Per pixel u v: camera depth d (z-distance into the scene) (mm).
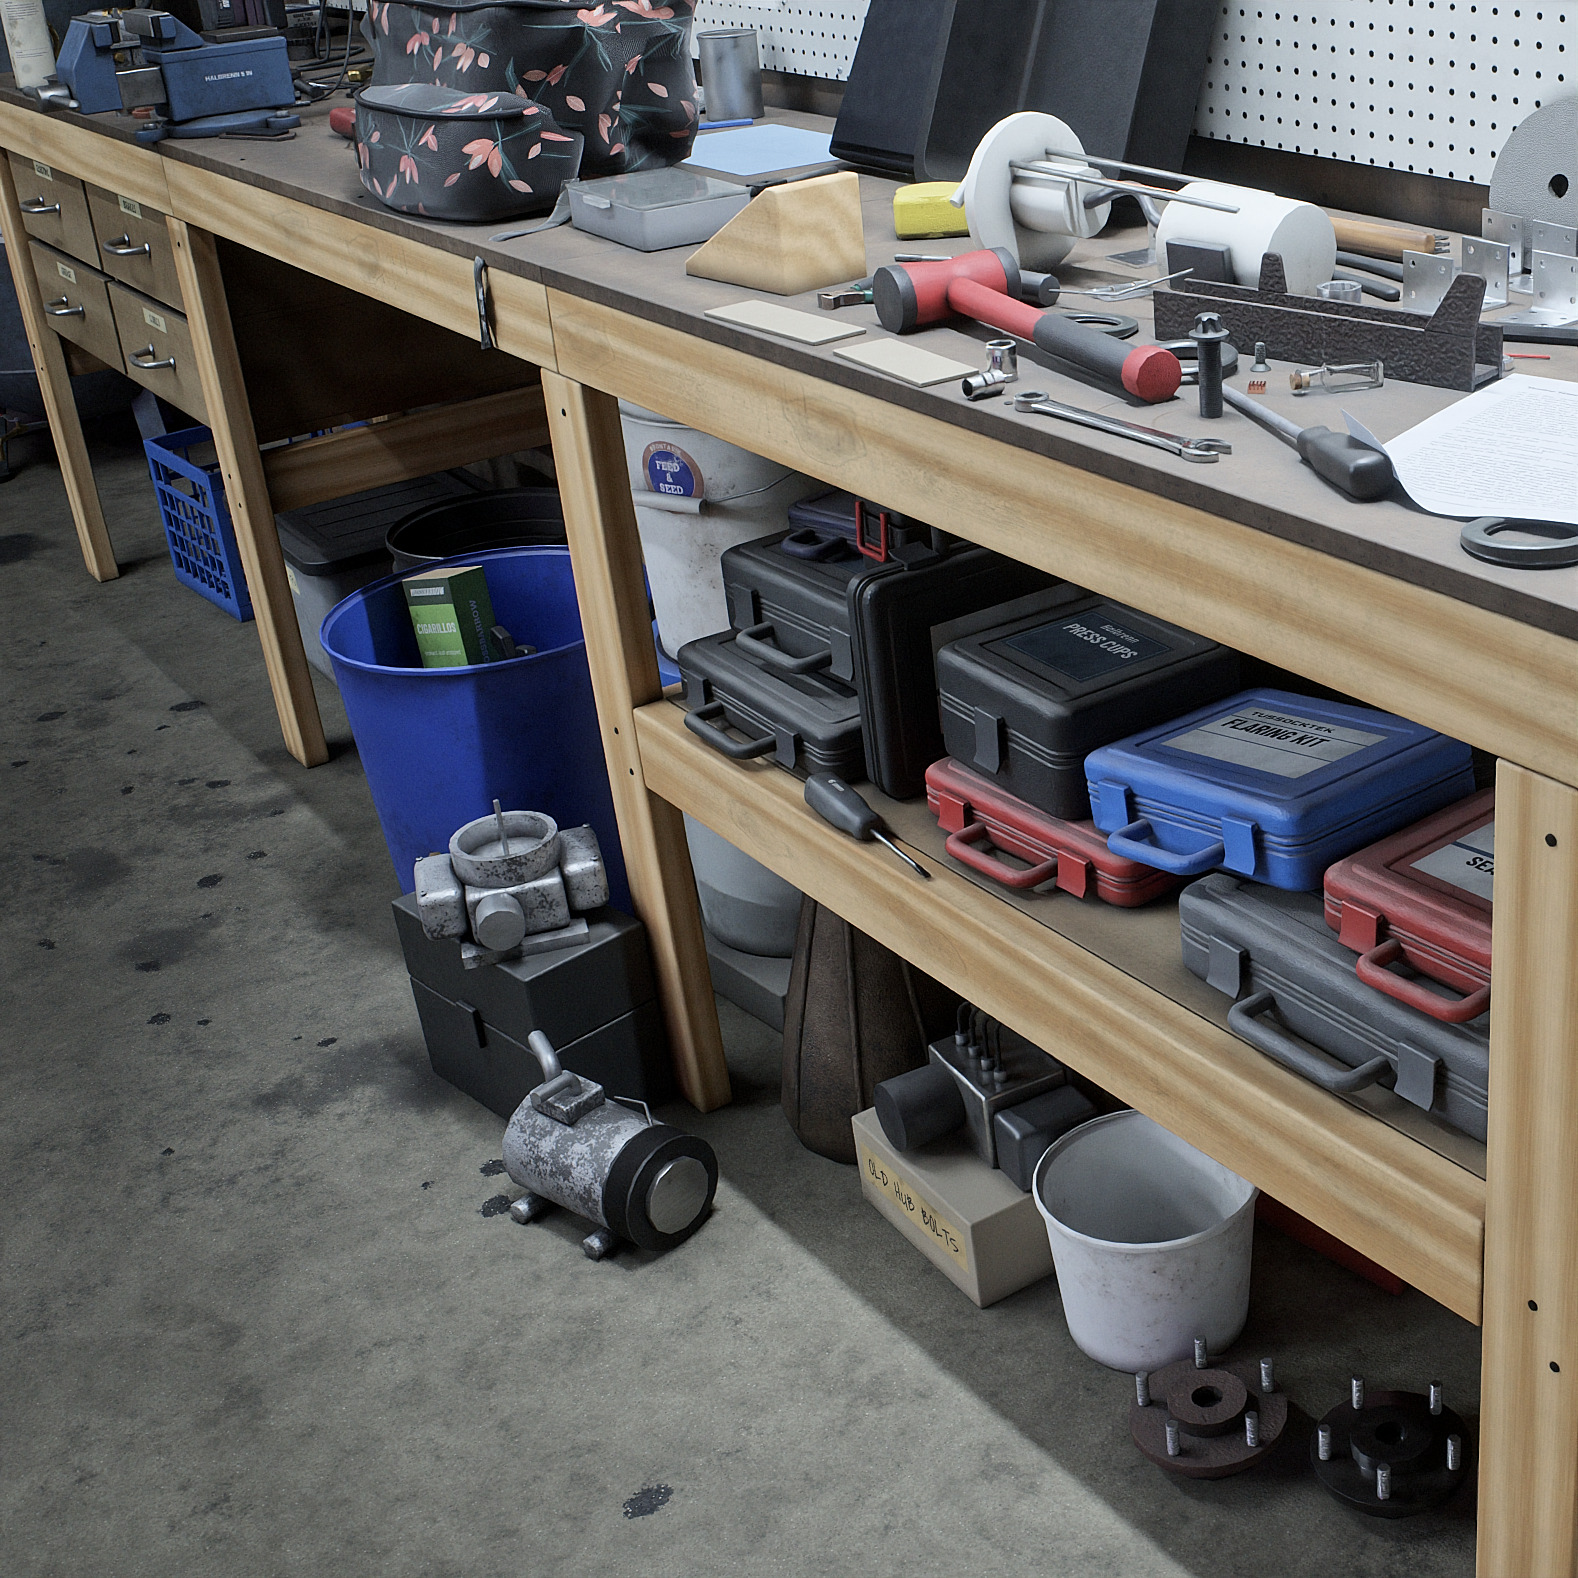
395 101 2069
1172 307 1578
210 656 3434
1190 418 1412
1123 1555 1702
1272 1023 1541
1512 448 1344
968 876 1741
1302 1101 1452
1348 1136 1415
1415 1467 1735
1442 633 1183
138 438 4601
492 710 2316
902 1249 2060
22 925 2618
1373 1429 1758
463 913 2109
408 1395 1855
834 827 1820
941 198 1927
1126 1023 1558
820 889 1862
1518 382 1484
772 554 2019
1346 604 1233
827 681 1967
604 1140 2028
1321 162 2050
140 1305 1955
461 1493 1747
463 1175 2157
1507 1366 1357
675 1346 1925
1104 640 1803
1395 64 1906
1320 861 1534
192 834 2851
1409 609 1196
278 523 3258
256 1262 2020
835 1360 1912
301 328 2924
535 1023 2110
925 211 1928
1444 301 1446
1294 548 1250
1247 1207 1863
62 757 3078
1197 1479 1781
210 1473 1757
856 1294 1997
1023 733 1717
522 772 2363
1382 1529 1729
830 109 2643
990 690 1736
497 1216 2096
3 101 3250
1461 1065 1390
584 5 2008
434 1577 1661
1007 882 1702
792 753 1897
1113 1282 1843
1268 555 1270
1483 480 1286
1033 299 1693
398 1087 2301
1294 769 1590
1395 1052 1438
